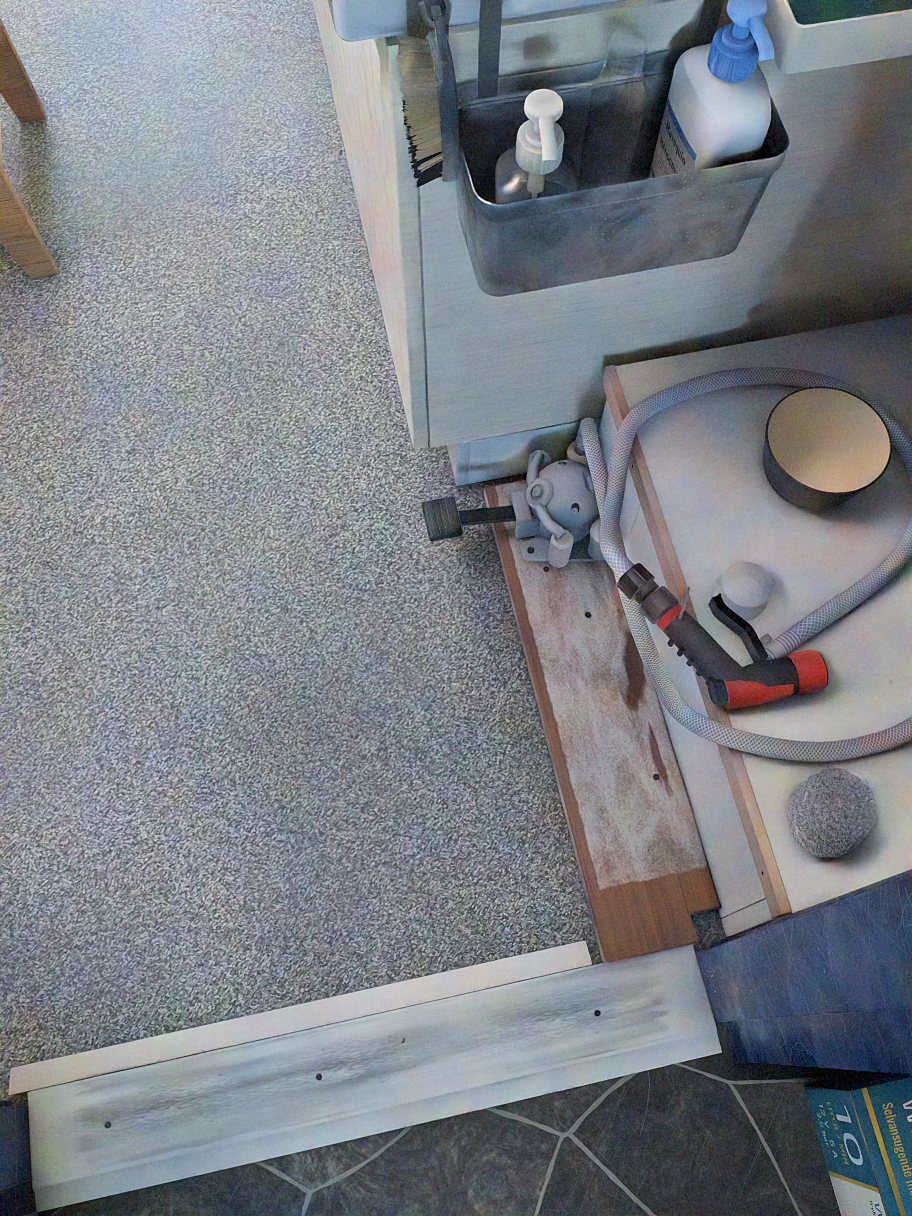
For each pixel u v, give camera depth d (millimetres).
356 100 1108
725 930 1155
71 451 1403
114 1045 1114
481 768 1233
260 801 1219
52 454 1401
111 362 1458
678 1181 1066
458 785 1225
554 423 1284
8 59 1533
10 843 1201
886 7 737
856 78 874
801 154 944
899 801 971
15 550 1346
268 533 1354
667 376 1154
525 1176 1068
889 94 899
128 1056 1105
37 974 1145
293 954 1153
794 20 690
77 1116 1078
